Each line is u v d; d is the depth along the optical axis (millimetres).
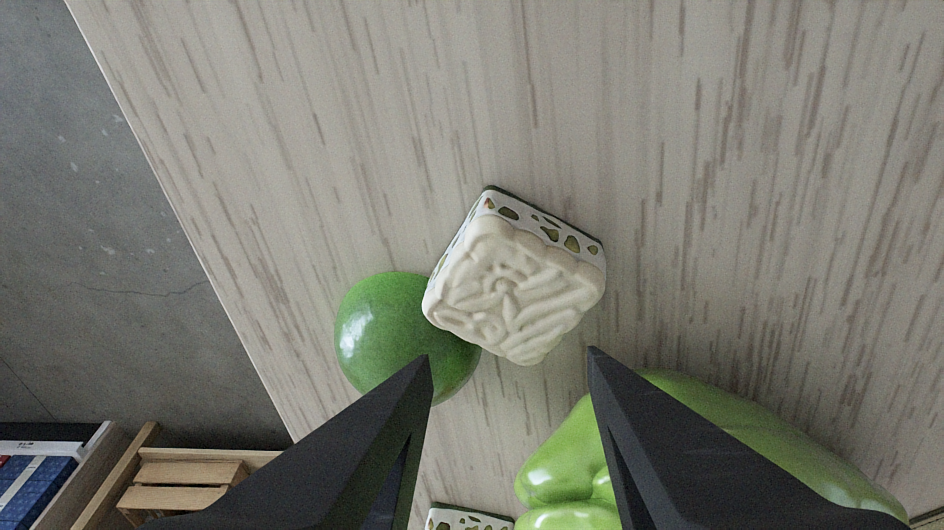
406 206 174
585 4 133
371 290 185
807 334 181
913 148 142
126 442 1951
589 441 167
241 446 1895
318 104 158
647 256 172
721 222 162
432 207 172
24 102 1225
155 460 1786
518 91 148
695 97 142
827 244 161
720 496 75
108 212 1374
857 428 202
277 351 221
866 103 137
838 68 134
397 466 112
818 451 177
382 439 101
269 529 70
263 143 168
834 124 141
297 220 182
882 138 142
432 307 167
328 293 199
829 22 128
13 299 1616
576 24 136
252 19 146
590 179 160
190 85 160
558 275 154
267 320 212
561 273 154
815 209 155
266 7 144
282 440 1839
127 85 163
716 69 138
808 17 128
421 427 124
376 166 167
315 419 244
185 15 148
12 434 1955
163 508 1626
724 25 132
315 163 169
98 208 1371
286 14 144
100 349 1695
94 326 1636
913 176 146
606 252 173
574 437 171
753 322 181
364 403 110
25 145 1292
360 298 185
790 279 170
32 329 1685
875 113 138
